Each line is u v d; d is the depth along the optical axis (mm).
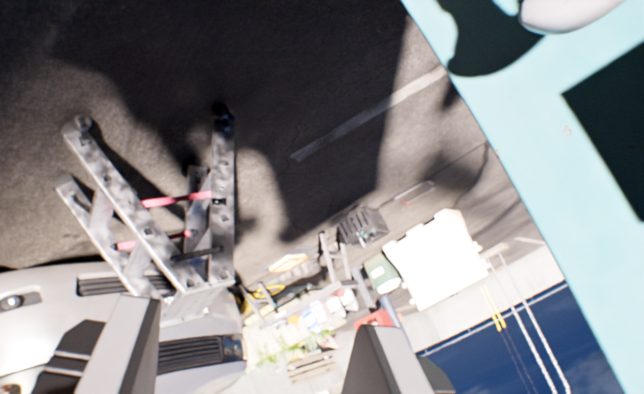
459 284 5825
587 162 314
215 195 2127
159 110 2181
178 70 2010
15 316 2123
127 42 1755
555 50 330
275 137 2825
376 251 6288
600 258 304
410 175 4319
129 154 2368
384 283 6282
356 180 3904
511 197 6911
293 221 4126
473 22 359
